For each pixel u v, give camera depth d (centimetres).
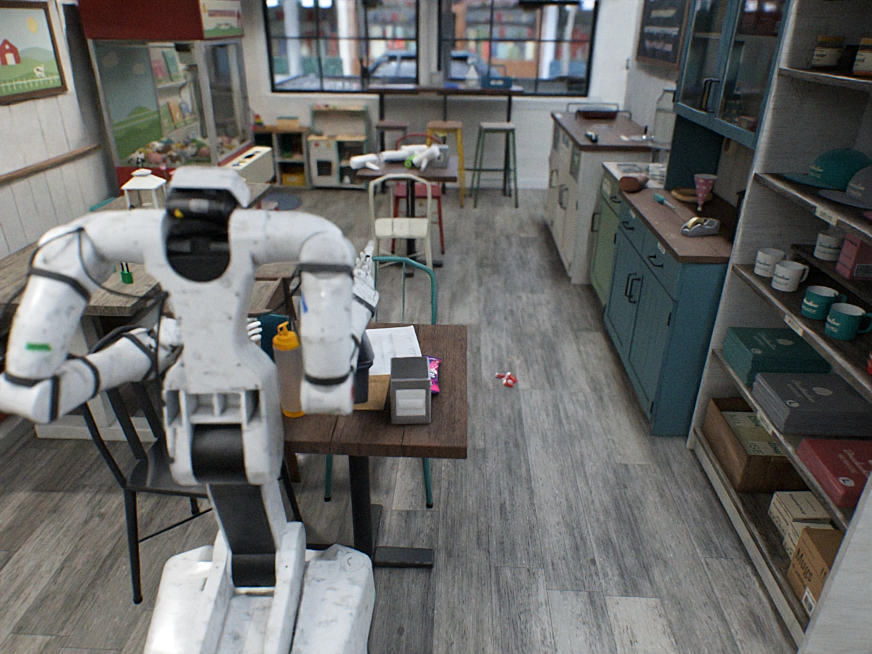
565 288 428.4
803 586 183.4
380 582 204.6
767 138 211.2
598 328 373.7
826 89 203.6
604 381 319.2
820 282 215.8
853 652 176.5
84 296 112.0
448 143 662.9
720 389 255.7
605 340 359.8
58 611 193.5
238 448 124.0
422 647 183.7
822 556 175.0
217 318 116.7
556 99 638.4
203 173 114.1
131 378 132.6
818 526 199.0
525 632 188.5
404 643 184.8
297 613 158.9
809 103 205.7
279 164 654.6
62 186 349.3
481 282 436.6
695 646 184.9
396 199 472.2
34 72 329.7
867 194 176.7
